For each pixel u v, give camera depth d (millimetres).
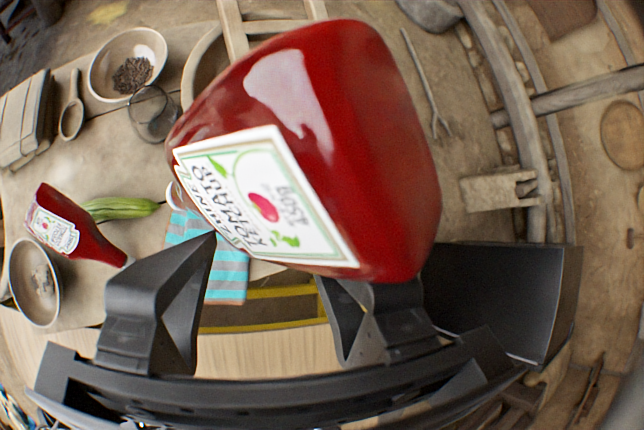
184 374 73
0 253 286
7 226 216
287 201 65
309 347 540
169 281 70
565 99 1087
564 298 628
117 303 55
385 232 57
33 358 236
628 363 587
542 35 1049
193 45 404
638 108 526
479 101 1711
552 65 1091
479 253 975
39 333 231
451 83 1578
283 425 60
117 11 748
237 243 118
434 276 1212
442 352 64
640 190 632
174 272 75
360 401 56
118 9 749
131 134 359
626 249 827
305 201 61
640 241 701
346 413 66
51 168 283
